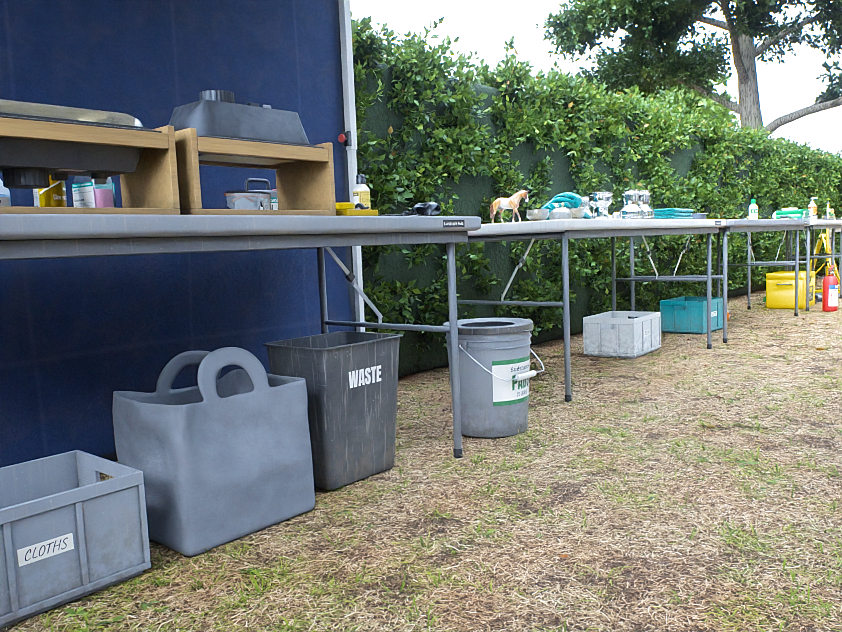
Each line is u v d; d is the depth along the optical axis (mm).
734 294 7440
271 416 1780
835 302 5860
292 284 2739
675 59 14253
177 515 1612
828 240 8019
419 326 2316
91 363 2159
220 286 2483
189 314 2399
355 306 2948
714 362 3753
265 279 2634
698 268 6422
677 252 6059
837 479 1938
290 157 1698
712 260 6669
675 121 5869
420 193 3581
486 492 1951
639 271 5231
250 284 2581
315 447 2011
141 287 2268
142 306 2273
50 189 1605
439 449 2384
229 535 1668
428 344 3778
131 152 1438
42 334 2051
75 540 1413
